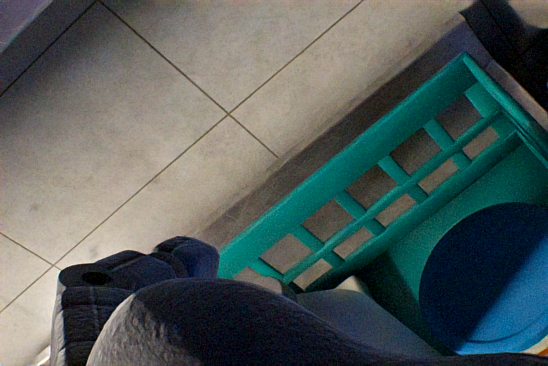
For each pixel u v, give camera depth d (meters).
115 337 0.105
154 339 0.100
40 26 0.723
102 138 0.816
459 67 0.634
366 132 0.656
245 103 0.830
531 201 0.662
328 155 0.854
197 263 0.181
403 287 0.705
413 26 0.816
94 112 0.795
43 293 0.933
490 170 0.715
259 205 0.877
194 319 0.099
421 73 0.814
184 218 0.909
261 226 0.688
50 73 0.756
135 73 0.778
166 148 0.843
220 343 0.095
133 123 0.814
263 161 0.883
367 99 0.820
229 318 0.098
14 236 0.870
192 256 0.181
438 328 0.527
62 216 0.868
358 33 0.807
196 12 0.752
